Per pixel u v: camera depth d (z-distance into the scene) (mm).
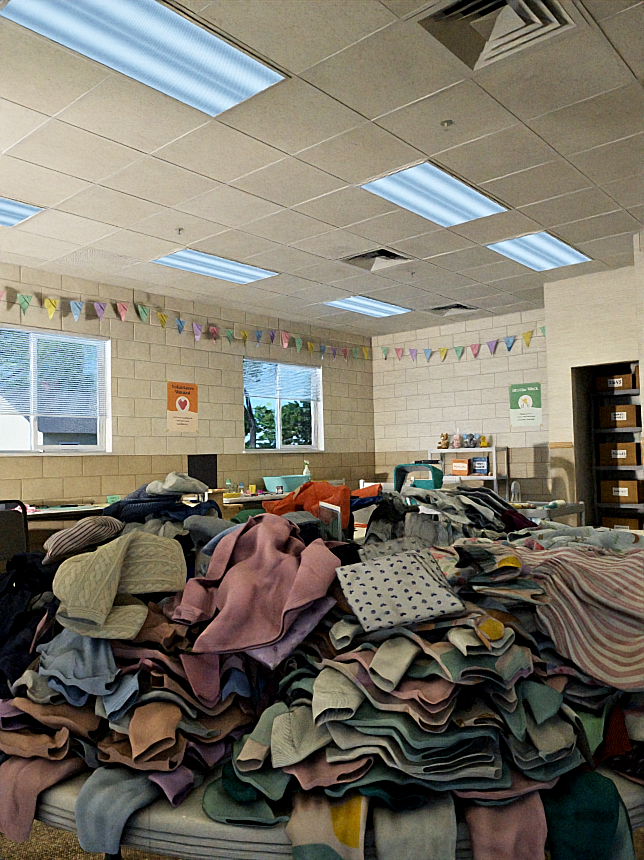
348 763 724
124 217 5094
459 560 883
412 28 2923
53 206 4837
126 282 6916
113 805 745
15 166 4182
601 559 1039
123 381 7036
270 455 8617
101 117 3618
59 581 926
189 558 1517
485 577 869
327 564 912
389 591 831
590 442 7894
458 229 5544
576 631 890
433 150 4104
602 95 3512
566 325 7189
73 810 779
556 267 6716
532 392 8671
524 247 6047
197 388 7769
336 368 9713
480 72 3271
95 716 887
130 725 806
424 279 7066
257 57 3104
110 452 6842
